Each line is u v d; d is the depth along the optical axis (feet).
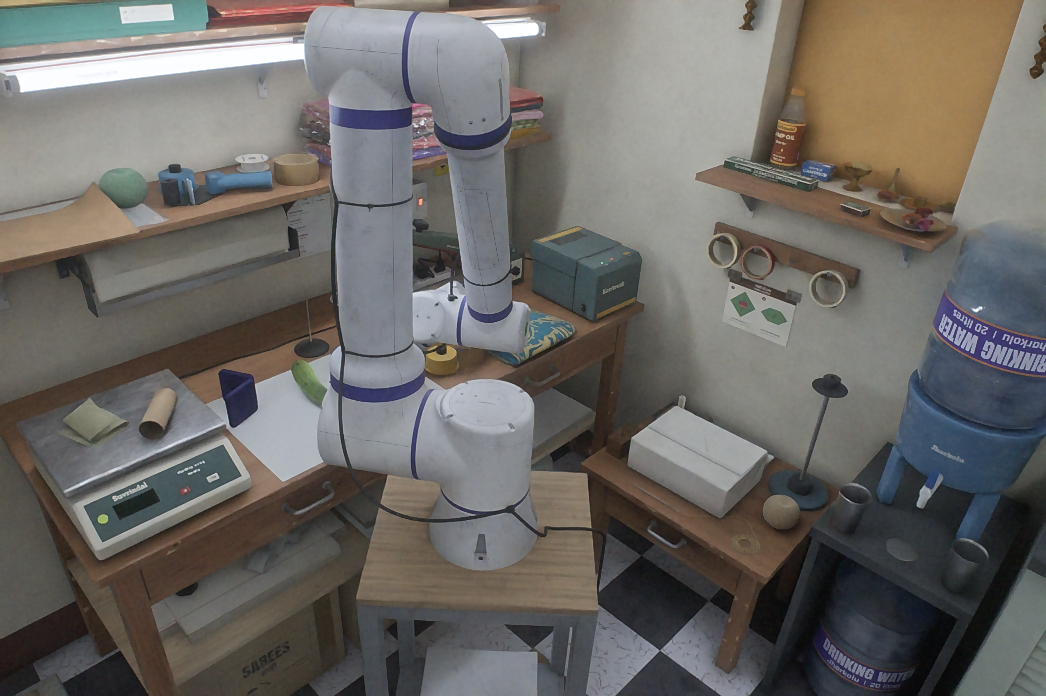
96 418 4.321
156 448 4.288
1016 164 4.906
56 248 4.337
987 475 4.869
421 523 4.544
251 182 5.292
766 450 7.050
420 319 4.674
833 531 5.265
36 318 5.238
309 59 3.253
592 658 6.622
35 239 4.436
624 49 6.751
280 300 6.696
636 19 6.559
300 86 6.033
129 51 4.187
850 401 6.354
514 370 5.927
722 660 6.524
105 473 4.082
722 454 6.481
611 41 6.818
